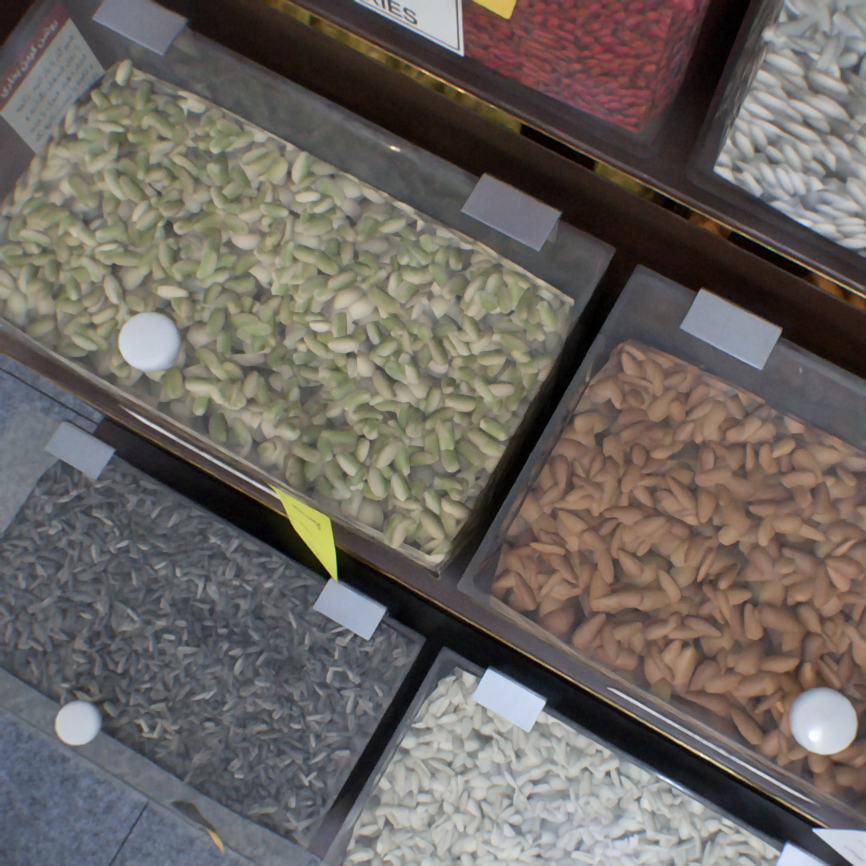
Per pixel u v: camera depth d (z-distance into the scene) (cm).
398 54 43.8
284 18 46.3
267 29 48.2
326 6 44.1
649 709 52.5
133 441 81.1
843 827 55.8
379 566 59.0
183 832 127.8
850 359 47.6
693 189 42.2
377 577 78.7
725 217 42.0
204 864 127.0
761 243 42.0
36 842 127.6
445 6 39.5
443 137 48.8
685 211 42.8
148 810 128.4
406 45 43.7
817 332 46.8
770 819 74.9
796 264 42.0
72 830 127.9
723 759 56.6
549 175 46.7
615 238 49.0
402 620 78.0
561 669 57.7
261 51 50.8
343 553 76.5
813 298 44.1
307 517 47.6
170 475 80.5
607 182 44.4
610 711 76.6
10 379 140.5
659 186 42.4
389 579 74.4
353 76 48.0
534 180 47.9
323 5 44.1
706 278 47.8
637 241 48.0
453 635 77.8
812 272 41.9
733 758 53.6
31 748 130.0
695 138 42.7
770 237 41.8
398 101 47.9
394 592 78.5
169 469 80.6
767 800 75.2
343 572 78.8
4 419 139.3
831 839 47.7
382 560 59.0
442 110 46.4
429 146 50.6
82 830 127.9
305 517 47.8
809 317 45.9
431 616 78.1
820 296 43.6
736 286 46.9
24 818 128.2
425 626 77.9
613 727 76.3
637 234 47.4
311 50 47.8
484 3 35.7
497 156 47.7
